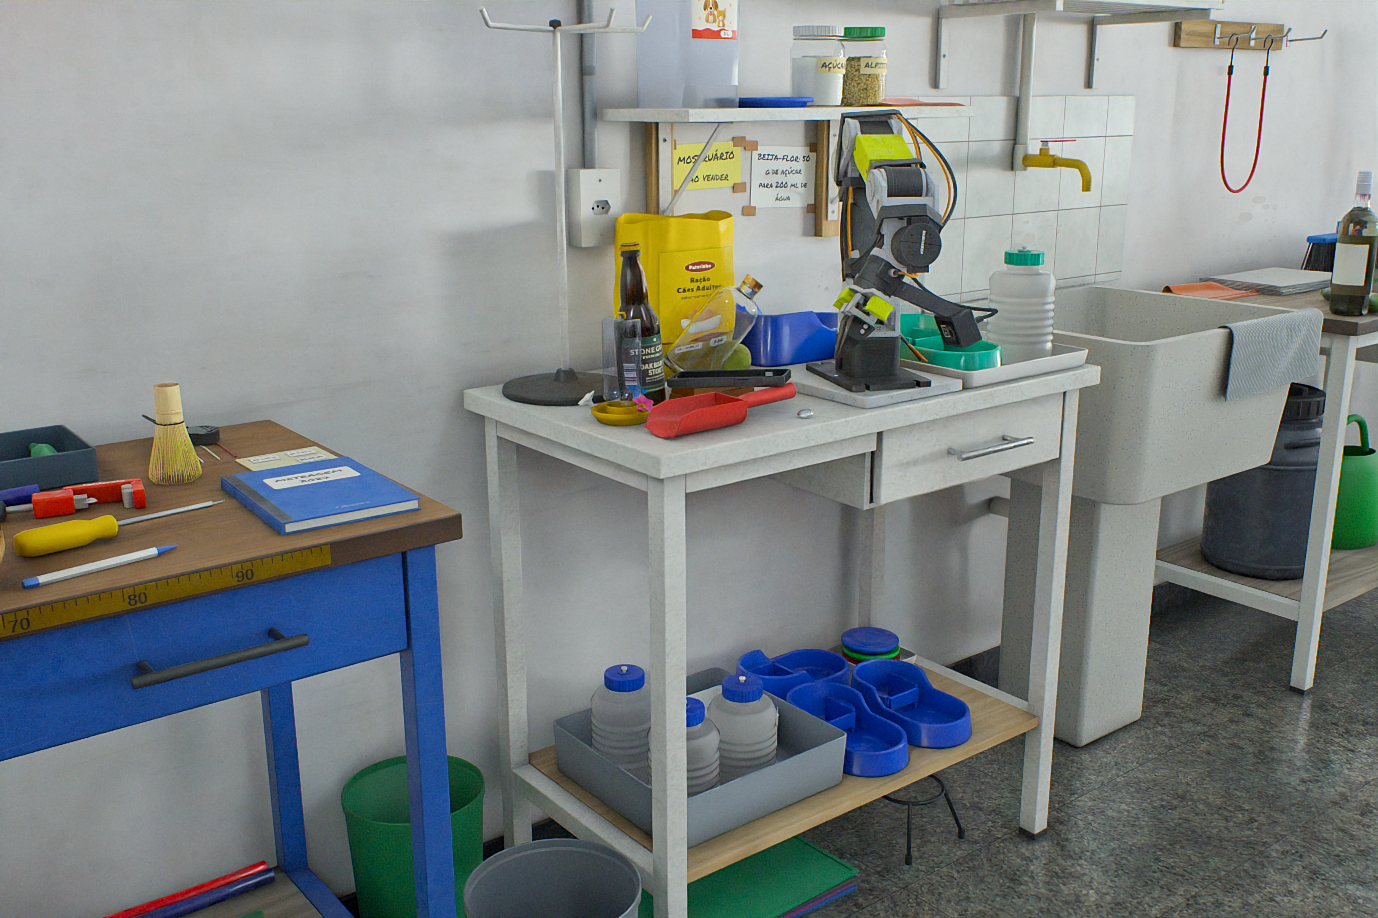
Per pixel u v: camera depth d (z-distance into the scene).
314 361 1.878
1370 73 3.535
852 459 1.947
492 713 2.194
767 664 2.416
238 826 1.953
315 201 1.832
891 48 2.442
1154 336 2.821
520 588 2.082
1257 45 3.146
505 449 2.013
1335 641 3.227
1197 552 3.260
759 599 2.523
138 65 1.657
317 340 1.875
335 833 2.056
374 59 1.842
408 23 1.862
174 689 1.285
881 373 1.962
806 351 2.195
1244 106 3.197
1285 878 2.253
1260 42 3.151
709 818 1.918
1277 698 2.924
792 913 2.145
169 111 1.690
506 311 2.054
